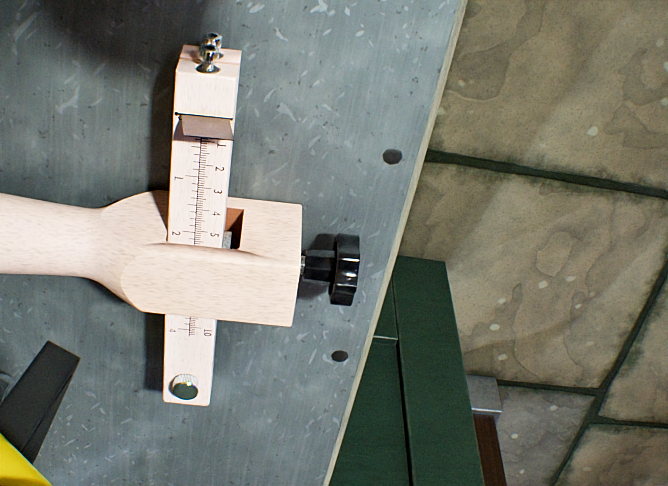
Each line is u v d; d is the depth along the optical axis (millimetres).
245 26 320
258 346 415
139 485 479
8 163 353
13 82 331
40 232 335
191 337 370
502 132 1328
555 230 1438
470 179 1377
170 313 345
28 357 420
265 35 322
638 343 1598
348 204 367
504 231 1438
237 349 416
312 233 376
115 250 332
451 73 1269
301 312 402
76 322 406
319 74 332
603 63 1257
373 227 374
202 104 305
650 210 1414
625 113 1307
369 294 396
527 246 1457
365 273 389
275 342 413
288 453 462
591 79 1273
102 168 356
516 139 1335
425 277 1411
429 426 1150
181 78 299
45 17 315
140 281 335
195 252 331
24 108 338
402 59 328
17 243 334
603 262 1479
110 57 326
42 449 462
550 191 1391
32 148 349
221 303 342
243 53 326
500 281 1501
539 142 1338
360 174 359
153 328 408
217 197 328
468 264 1478
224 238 352
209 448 459
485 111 1306
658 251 1466
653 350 1607
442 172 1370
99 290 394
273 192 363
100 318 404
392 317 1317
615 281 1505
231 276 334
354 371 425
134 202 351
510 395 1672
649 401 1693
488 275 1493
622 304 1537
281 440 455
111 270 335
